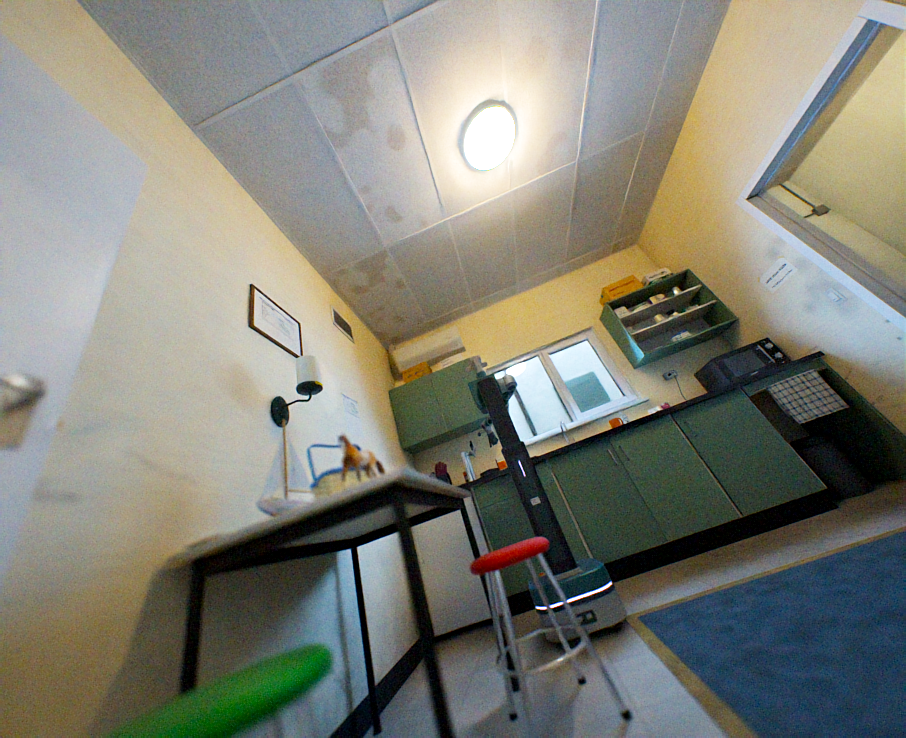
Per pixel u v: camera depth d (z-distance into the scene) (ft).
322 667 1.549
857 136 9.581
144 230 3.811
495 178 8.119
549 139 7.687
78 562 2.207
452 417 9.890
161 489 2.894
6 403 1.877
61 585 2.091
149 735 1.159
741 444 7.010
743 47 6.501
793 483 6.498
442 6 5.248
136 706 2.209
